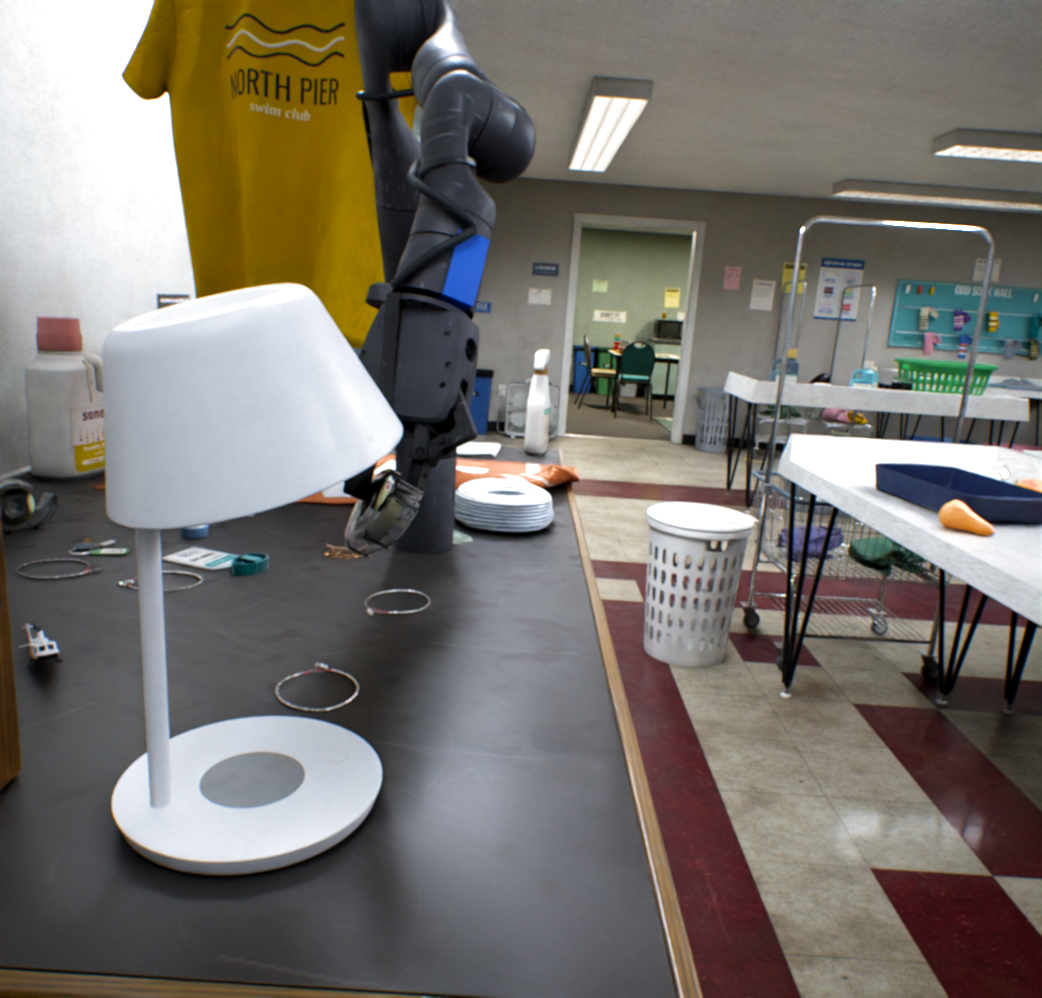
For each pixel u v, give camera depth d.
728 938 1.792
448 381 0.695
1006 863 2.113
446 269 0.706
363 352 0.728
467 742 0.724
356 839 0.585
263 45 1.370
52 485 1.493
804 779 2.437
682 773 2.424
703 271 8.194
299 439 0.488
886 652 3.435
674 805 2.263
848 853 2.109
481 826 0.610
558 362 8.408
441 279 0.704
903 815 2.291
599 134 5.354
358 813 0.586
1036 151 4.937
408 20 0.930
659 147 6.096
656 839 0.608
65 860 0.545
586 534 4.908
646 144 6.020
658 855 0.590
